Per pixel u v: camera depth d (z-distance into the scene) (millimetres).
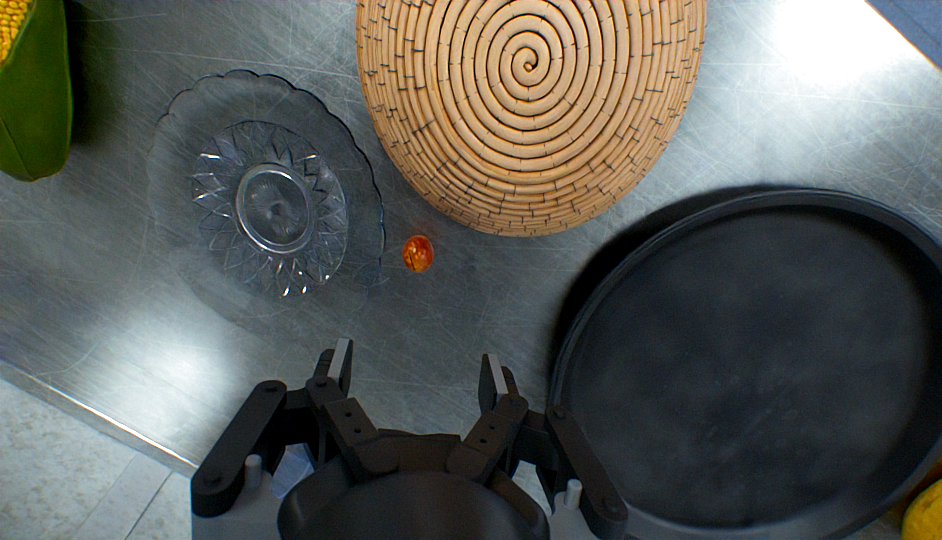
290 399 199
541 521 155
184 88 397
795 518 507
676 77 310
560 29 285
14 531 387
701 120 372
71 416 466
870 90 355
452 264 436
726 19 345
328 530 115
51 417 456
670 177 391
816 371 442
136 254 461
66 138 396
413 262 409
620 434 488
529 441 207
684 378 457
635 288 426
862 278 405
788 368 444
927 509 461
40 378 453
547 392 480
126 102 406
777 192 365
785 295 417
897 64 347
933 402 434
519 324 454
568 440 192
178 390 519
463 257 433
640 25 282
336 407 181
